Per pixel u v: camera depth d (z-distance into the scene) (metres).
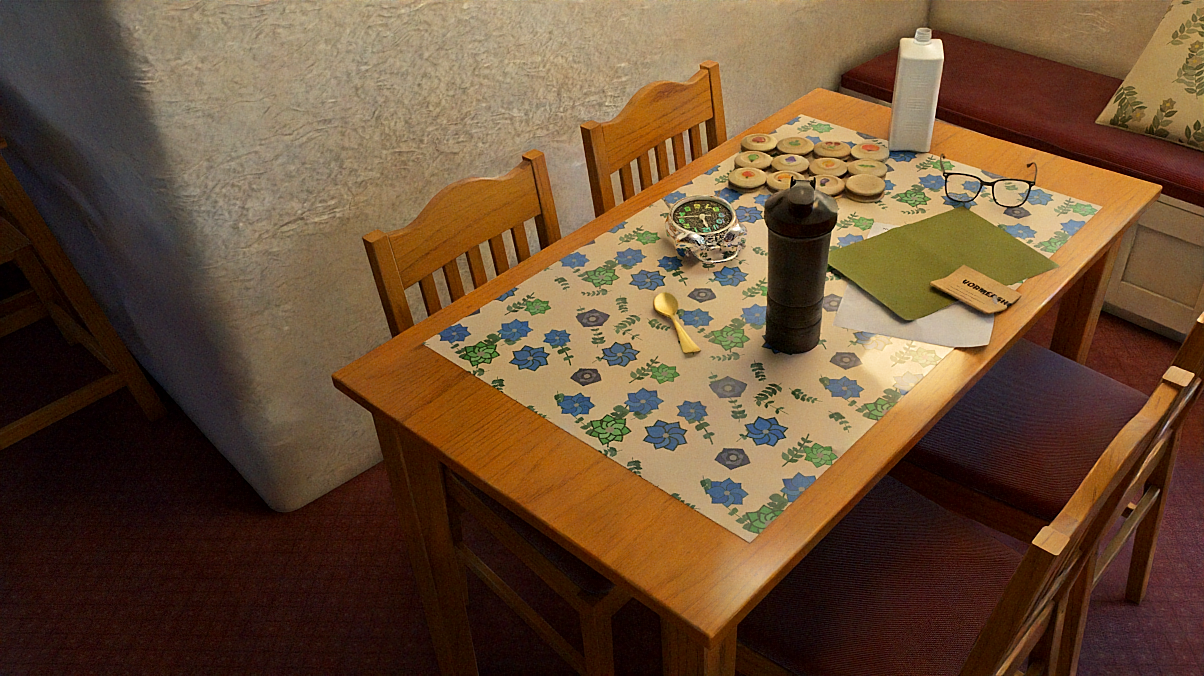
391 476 1.570
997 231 1.647
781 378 1.392
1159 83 2.445
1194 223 2.355
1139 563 1.914
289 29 1.807
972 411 1.728
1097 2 2.748
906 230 1.662
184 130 1.757
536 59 2.201
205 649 2.006
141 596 2.121
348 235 2.071
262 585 2.125
